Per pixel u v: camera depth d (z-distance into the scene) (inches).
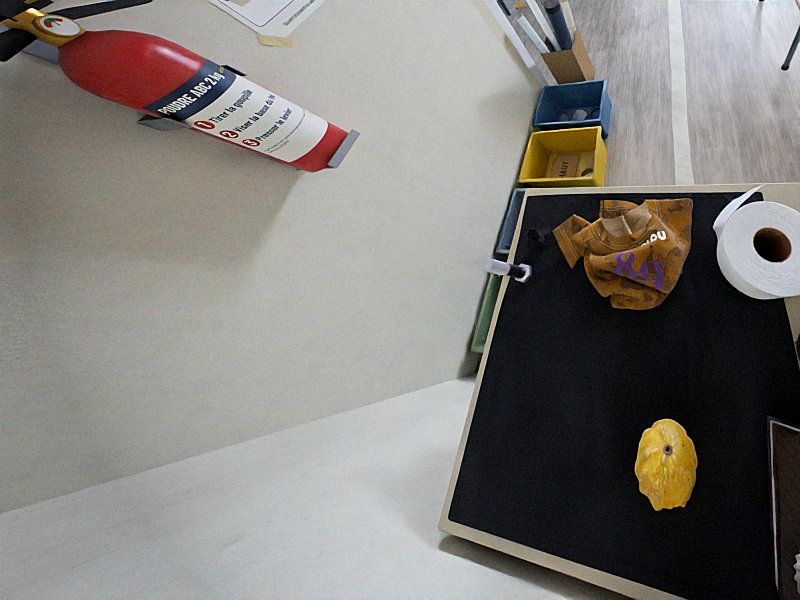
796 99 55.82
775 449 10.97
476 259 42.46
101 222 15.34
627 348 15.05
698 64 67.23
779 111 55.34
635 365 14.58
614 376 14.55
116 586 10.33
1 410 12.91
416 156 33.76
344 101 26.79
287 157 20.35
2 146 13.20
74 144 14.77
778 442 10.92
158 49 14.97
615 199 19.79
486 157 45.84
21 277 13.44
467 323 40.09
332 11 26.24
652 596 10.75
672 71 68.07
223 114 17.04
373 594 10.79
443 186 37.33
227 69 18.25
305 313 23.28
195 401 17.93
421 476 17.74
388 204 30.27
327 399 24.38
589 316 16.30
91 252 15.05
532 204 21.24
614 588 11.06
